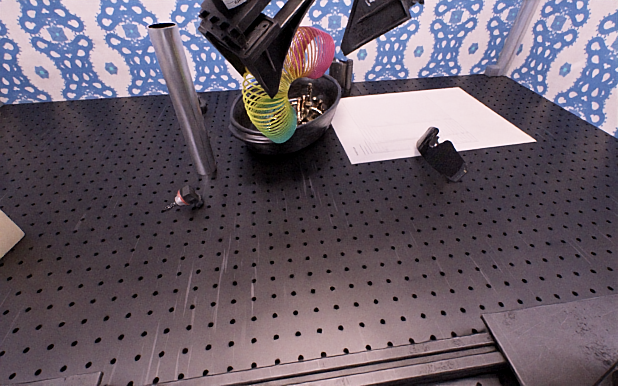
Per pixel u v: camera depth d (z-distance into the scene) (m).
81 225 0.453
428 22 0.792
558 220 0.451
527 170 0.545
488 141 0.621
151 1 0.677
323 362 0.278
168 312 0.347
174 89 0.433
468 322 0.335
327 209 0.474
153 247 0.420
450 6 0.772
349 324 0.334
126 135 0.656
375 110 0.734
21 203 0.492
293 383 0.266
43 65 0.735
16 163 0.579
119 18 0.691
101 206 0.485
